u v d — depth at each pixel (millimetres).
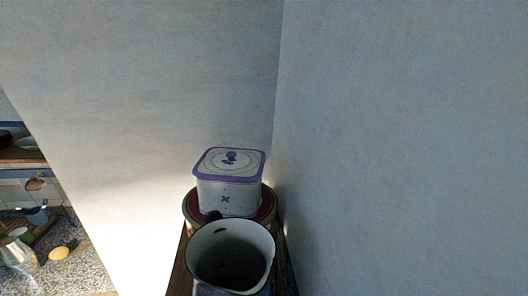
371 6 180
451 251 117
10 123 1257
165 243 843
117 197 704
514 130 91
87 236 1465
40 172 1421
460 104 111
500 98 95
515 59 91
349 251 220
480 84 102
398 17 151
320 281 296
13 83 506
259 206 481
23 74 499
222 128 615
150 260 887
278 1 473
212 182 405
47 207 1581
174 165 663
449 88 116
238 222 308
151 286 982
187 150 640
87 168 638
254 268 371
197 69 528
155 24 472
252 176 398
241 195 417
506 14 95
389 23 160
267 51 523
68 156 612
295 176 410
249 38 504
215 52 512
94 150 610
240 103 583
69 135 581
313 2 306
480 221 103
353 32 206
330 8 254
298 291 402
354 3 205
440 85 121
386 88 163
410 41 141
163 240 833
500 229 96
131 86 532
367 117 187
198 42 498
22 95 521
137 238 813
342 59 228
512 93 92
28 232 1366
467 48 108
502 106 95
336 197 246
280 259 448
